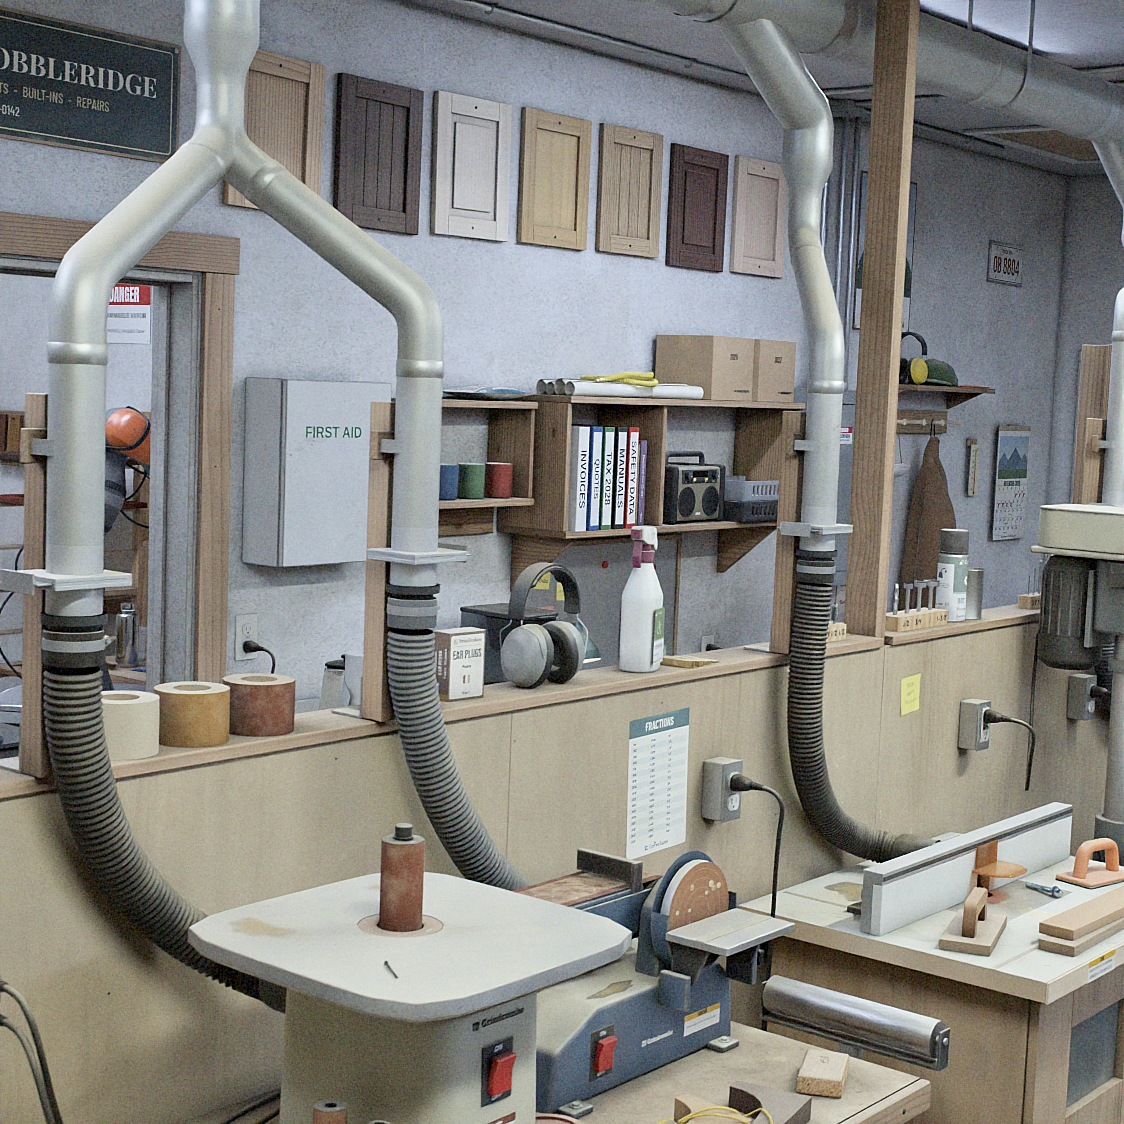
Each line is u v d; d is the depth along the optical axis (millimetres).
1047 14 4694
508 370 5293
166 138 4283
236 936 2089
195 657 4486
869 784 3720
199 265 4370
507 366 5289
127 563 6561
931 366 6971
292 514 4495
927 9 4690
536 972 2005
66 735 2105
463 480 5019
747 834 3383
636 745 3090
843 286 6672
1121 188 4862
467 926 2161
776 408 6103
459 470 5025
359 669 4311
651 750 3125
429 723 2561
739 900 3383
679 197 5823
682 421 5976
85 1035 2258
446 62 4985
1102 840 3625
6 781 2133
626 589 3126
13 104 3963
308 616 4773
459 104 5011
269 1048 2500
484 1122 2061
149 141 4247
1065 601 4089
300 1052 2139
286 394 4447
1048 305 7999
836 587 6824
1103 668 4458
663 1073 2624
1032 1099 3082
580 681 3011
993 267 7557
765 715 3395
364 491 4678
